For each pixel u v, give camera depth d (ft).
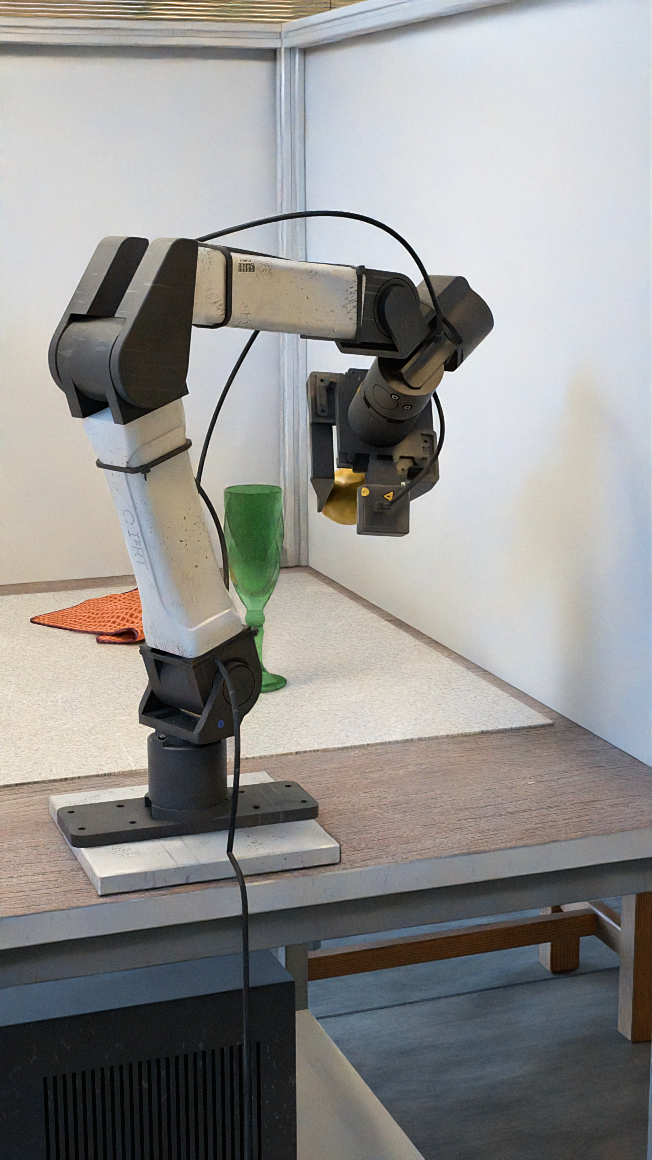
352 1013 10.084
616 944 9.888
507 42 5.788
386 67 6.770
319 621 7.006
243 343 7.876
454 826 4.786
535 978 10.516
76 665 6.383
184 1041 6.245
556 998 10.256
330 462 5.215
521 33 5.690
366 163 7.037
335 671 6.284
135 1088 6.218
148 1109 6.251
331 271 4.627
